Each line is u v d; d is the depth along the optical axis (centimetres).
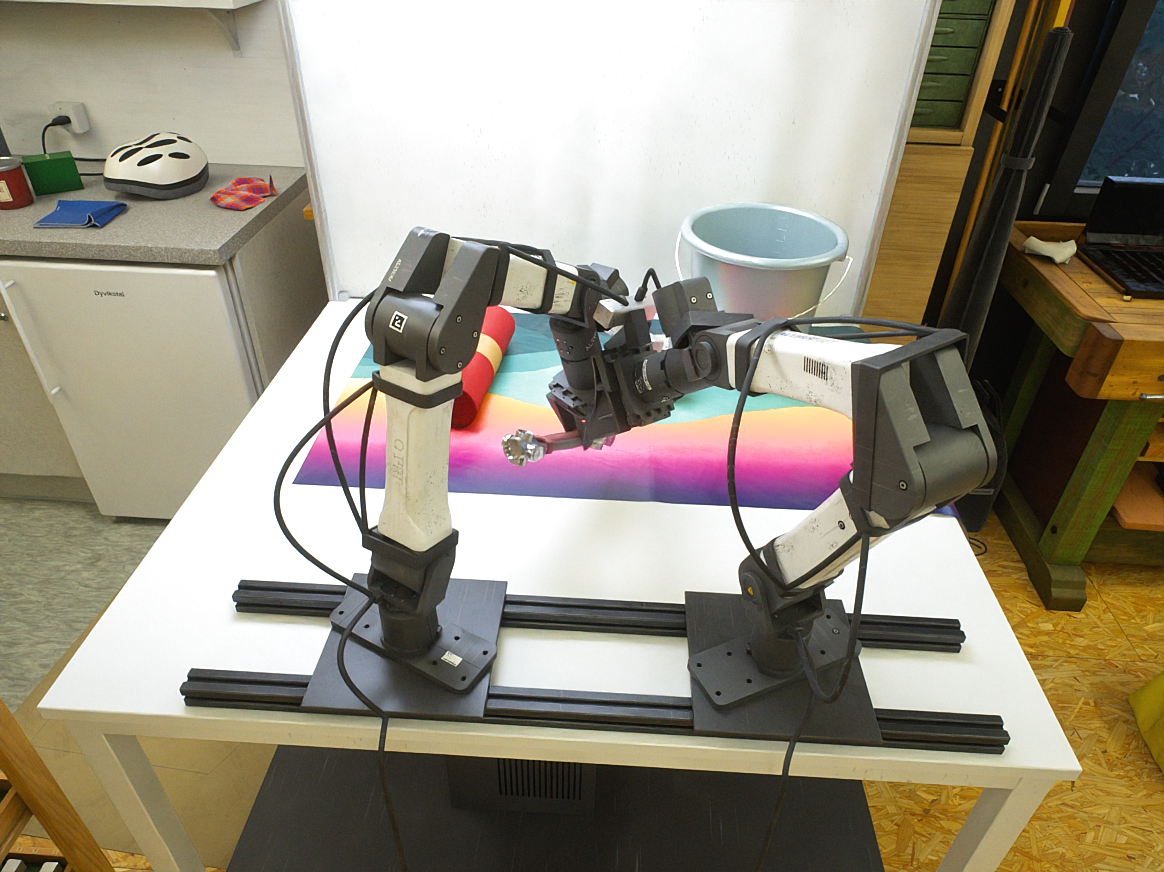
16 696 184.0
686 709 85.0
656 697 85.5
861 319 69.1
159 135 203.5
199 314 188.4
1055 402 224.7
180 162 203.2
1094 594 219.5
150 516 228.5
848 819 141.2
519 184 154.6
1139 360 164.4
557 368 148.0
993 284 188.8
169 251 179.1
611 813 141.0
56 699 86.9
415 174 154.1
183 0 185.1
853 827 140.0
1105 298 177.7
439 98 146.1
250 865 132.1
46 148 230.3
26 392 209.8
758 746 84.3
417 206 157.8
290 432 129.2
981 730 83.2
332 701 83.4
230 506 113.8
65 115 219.2
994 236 182.4
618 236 159.8
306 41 141.4
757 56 139.3
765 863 134.5
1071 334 174.9
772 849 136.4
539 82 143.7
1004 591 219.6
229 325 190.3
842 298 165.4
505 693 85.4
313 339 154.9
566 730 85.3
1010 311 244.6
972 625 98.9
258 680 86.1
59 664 191.4
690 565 106.4
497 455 125.3
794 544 76.4
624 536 110.7
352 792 143.0
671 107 145.1
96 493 224.4
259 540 108.2
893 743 83.9
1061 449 220.4
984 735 82.7
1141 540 209.7
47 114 224.5
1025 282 195.0
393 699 83.8
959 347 62.6
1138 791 171.6
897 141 143.8
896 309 188.9
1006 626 98.9
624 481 120.7
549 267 77.3
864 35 136.4
